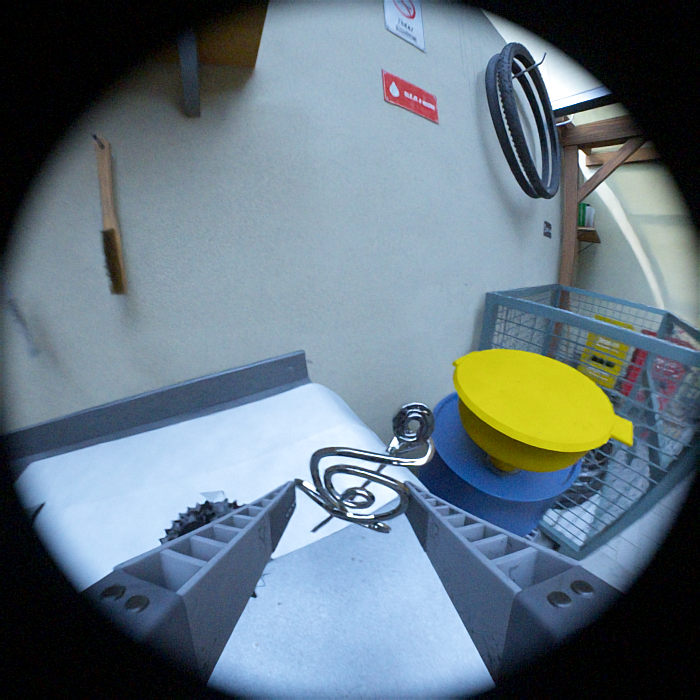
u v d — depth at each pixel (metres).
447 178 0.522
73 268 0.206
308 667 0.075
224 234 0.334
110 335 0.274
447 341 0.745
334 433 0.310
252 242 0.364
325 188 0.389
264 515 0.076
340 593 0.128
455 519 0.070
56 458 0.198
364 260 0.490
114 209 0.200
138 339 0.307
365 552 0.164
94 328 0.254
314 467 0.119
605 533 0.387
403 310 0.597
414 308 0.615
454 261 0.639
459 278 0.676
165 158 0.229
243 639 0.087
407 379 0.699
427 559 0.151
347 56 0.273
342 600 0.123
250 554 0.057
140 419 0.309
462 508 0.373
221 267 0.351
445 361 0.777
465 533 0.059
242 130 0.270
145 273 0.282
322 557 0.159
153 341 0.324
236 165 0.295
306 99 0.291
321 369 0.529
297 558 0.157
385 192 0.453
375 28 0.258
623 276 1.365
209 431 0.316
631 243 1.205
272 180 0.337
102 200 0.181
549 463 0.214
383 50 0.292
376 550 0.165
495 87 0.399
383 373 0.636
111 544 0.124
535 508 0.291
